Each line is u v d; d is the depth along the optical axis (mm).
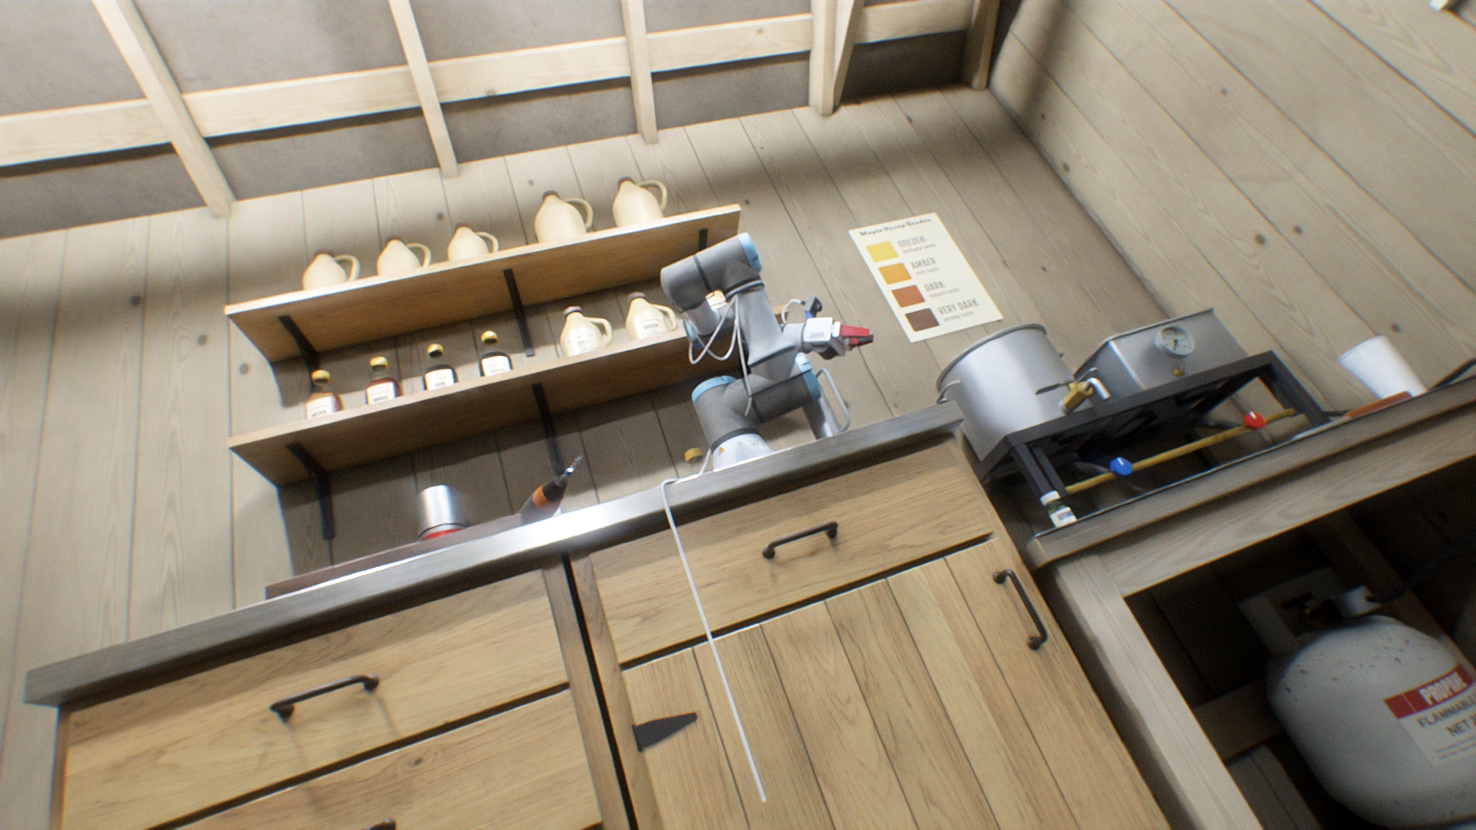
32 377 1613
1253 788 1433
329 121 1942
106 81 1722
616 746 1029
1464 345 1412
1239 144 1732
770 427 1743
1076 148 2221
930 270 2054
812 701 888
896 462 1071
